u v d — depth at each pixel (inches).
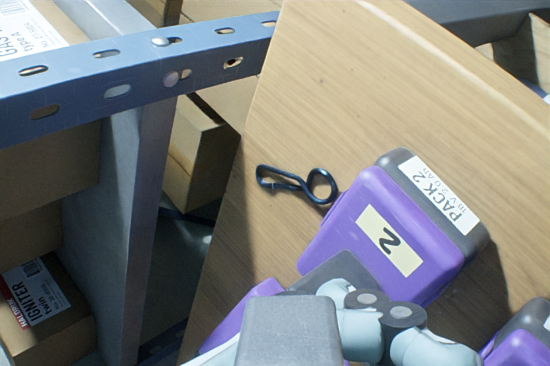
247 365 2.28
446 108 9.97
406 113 10.70
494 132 9.40
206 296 20.19
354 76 11.32
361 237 10.39
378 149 11.58
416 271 9.65
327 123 12.40
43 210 20.68
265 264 16.41
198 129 27.52
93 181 16.79
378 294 6.64
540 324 8.96
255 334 2.55
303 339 2.49
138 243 17.56
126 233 16.89
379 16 10.30
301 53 12.19
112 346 23.52
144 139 14.00
